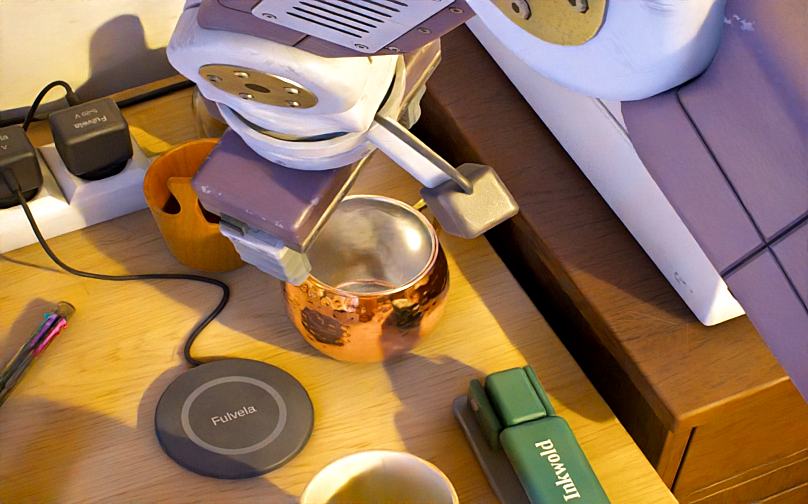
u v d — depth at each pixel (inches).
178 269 46.49
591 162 44.68
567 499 40.43
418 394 44.35
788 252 14.76
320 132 26.53
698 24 13.68
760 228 14.92
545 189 45.53
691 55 13.99
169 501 42.49
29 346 44.42
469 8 19.83
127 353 44.94
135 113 49.61
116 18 48.93
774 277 15.17
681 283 42.85
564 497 40.45
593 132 43.76
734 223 15.22
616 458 43.35
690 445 44.77
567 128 45.14
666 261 43.10
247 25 22.53
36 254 46.72
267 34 22.70
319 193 28.56
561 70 15.28
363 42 21.90
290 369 44.73
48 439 43.44
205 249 44.97
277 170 28.63
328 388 44.42
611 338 43.13
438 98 47.32
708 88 14.38
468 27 48.82
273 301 45.94
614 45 14.32
